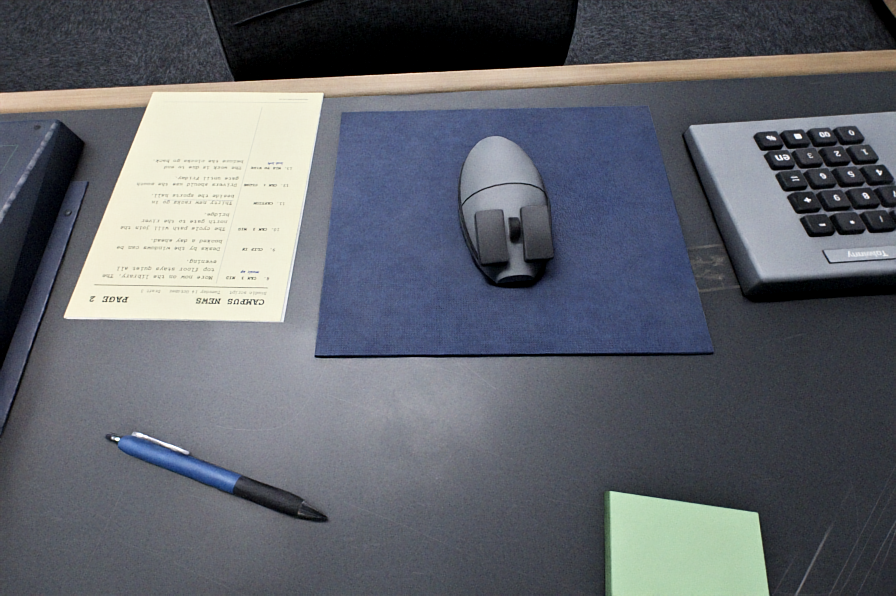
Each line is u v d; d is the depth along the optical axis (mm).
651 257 307
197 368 287
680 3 1552
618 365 280
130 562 243
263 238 324
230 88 389
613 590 223
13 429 274
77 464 265
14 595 238
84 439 270
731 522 234
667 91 374
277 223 329
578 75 384
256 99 382
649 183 332
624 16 1533
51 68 1505
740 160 324
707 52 1450
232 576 239
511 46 568
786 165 315
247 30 500
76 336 298
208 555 243
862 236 290
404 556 241
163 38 1552
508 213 289
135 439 261
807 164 315
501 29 548
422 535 244
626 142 349
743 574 224
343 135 360
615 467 256
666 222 318
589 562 237
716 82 376
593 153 345
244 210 335
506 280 296
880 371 274
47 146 330
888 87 369
